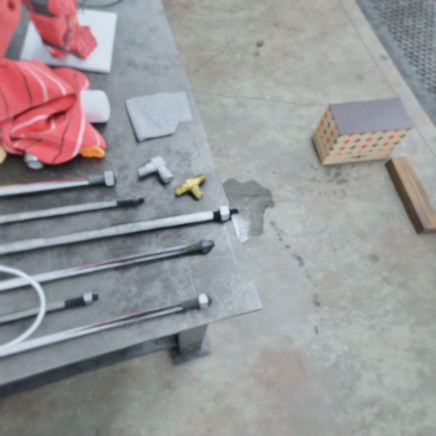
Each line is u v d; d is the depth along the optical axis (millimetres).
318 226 1704
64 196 666
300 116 1997
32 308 564
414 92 2128
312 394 1388
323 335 1485
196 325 584
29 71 640
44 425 1284
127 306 588
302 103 2039
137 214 662
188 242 646
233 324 1474
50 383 1206
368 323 1522
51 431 1278
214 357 1414
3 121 670
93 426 1291
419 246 1700
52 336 545
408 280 1621
